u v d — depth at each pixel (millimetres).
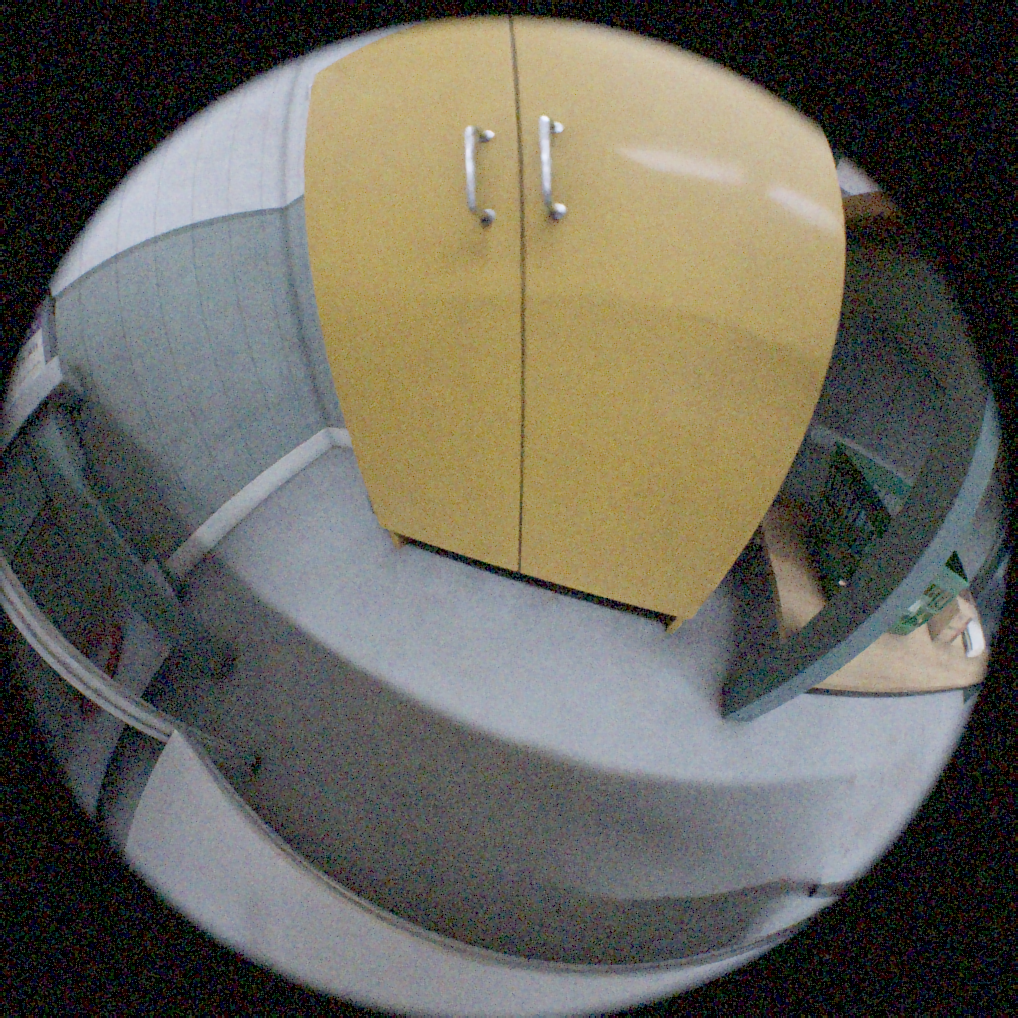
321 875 137
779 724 364
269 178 372
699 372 252
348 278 314
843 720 300
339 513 875
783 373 205
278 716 431
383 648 564
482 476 465
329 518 859
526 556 546
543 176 152
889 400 289
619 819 314
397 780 376
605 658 539
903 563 123
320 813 307
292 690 477
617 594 517
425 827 318
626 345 269
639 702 466
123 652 284
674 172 123
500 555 574
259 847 126
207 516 741
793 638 304
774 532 490
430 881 241
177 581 615
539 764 402
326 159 172
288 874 112
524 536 515
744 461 285
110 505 349
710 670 489
